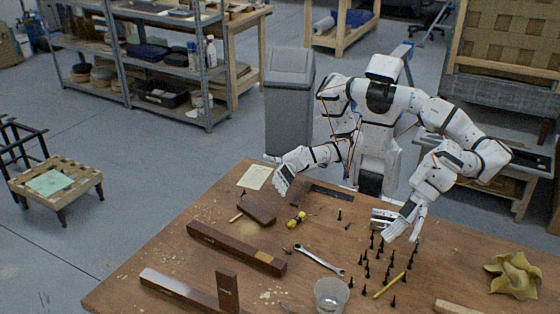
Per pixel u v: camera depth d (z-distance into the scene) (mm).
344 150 1945
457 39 2703
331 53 5494
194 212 1747
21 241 2685
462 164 1320
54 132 3831
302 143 3362
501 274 1409
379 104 1733
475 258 1529
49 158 3036
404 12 7093
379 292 1398
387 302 1374
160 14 3469
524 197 2683
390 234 1351
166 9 3600
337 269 1478
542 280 1444
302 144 3367
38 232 2752
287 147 3410
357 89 1758
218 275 1221
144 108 4079
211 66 3654
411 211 1320
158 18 3441
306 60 3111
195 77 3549
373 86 1732
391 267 1494
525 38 2528
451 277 1457
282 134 3354
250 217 1715
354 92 1766
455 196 3036
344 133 1978
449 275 1465
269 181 1922
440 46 5694
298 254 1550
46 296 2331
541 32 2472
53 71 5038
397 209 1756
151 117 4060
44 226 2799
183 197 3044
